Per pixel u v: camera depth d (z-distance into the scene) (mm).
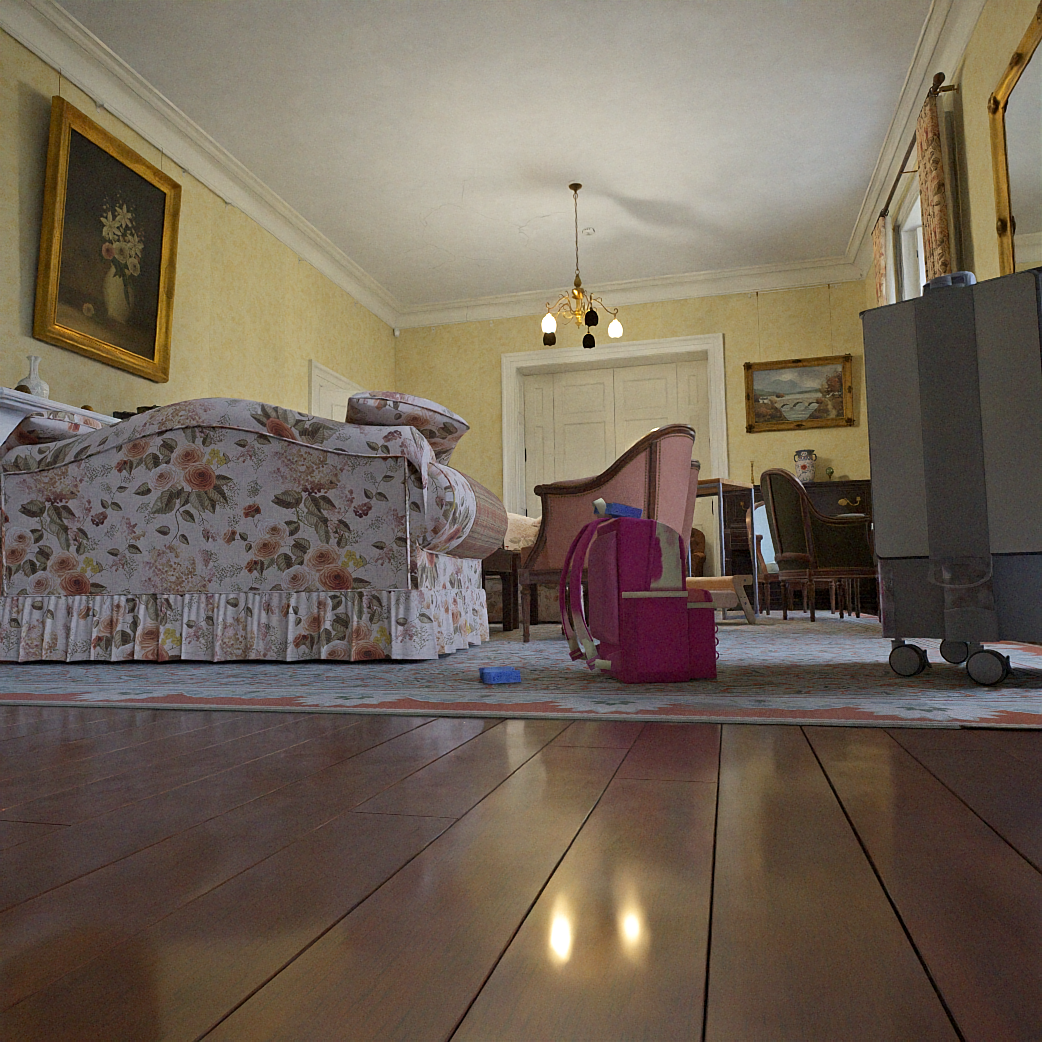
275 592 2427
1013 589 1679
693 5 4593
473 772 942
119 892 575
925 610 1798
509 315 9166
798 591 7829
